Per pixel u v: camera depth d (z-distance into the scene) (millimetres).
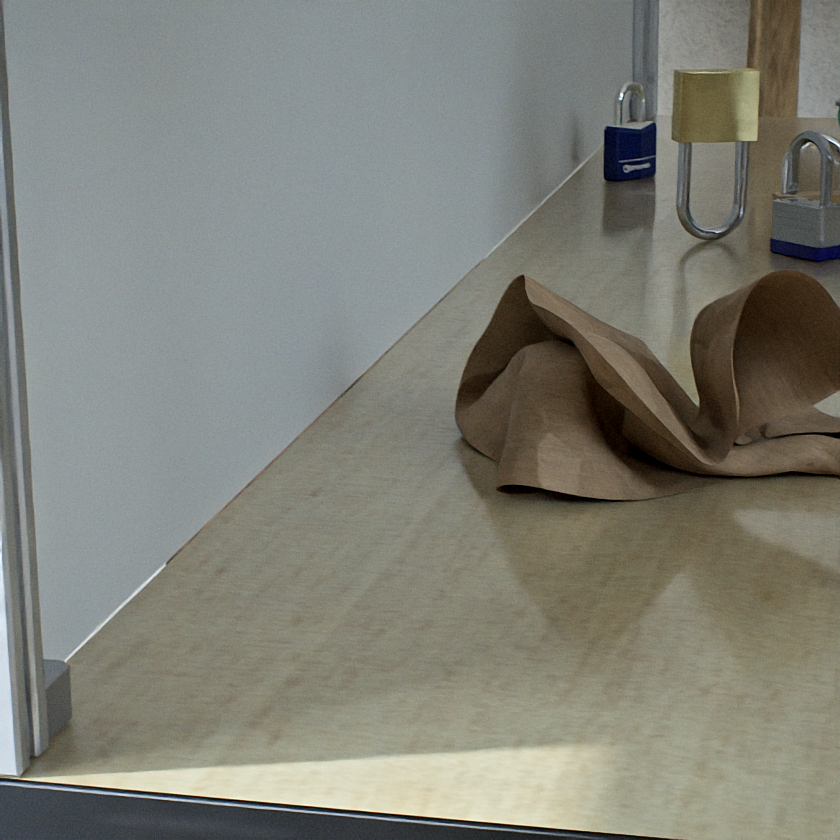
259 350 810
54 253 609
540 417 787
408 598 683
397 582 697
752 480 804
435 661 630
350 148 928
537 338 886
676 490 790
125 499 676
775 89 2637
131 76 663
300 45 844
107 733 581
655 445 804
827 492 788
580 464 780
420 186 1066
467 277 1187
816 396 797
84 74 625
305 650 639
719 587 689
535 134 1388
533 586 692
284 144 829
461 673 620
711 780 548
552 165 1461
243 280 786
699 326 820
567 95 1510
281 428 844
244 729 583
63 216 615
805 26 2694
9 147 527
